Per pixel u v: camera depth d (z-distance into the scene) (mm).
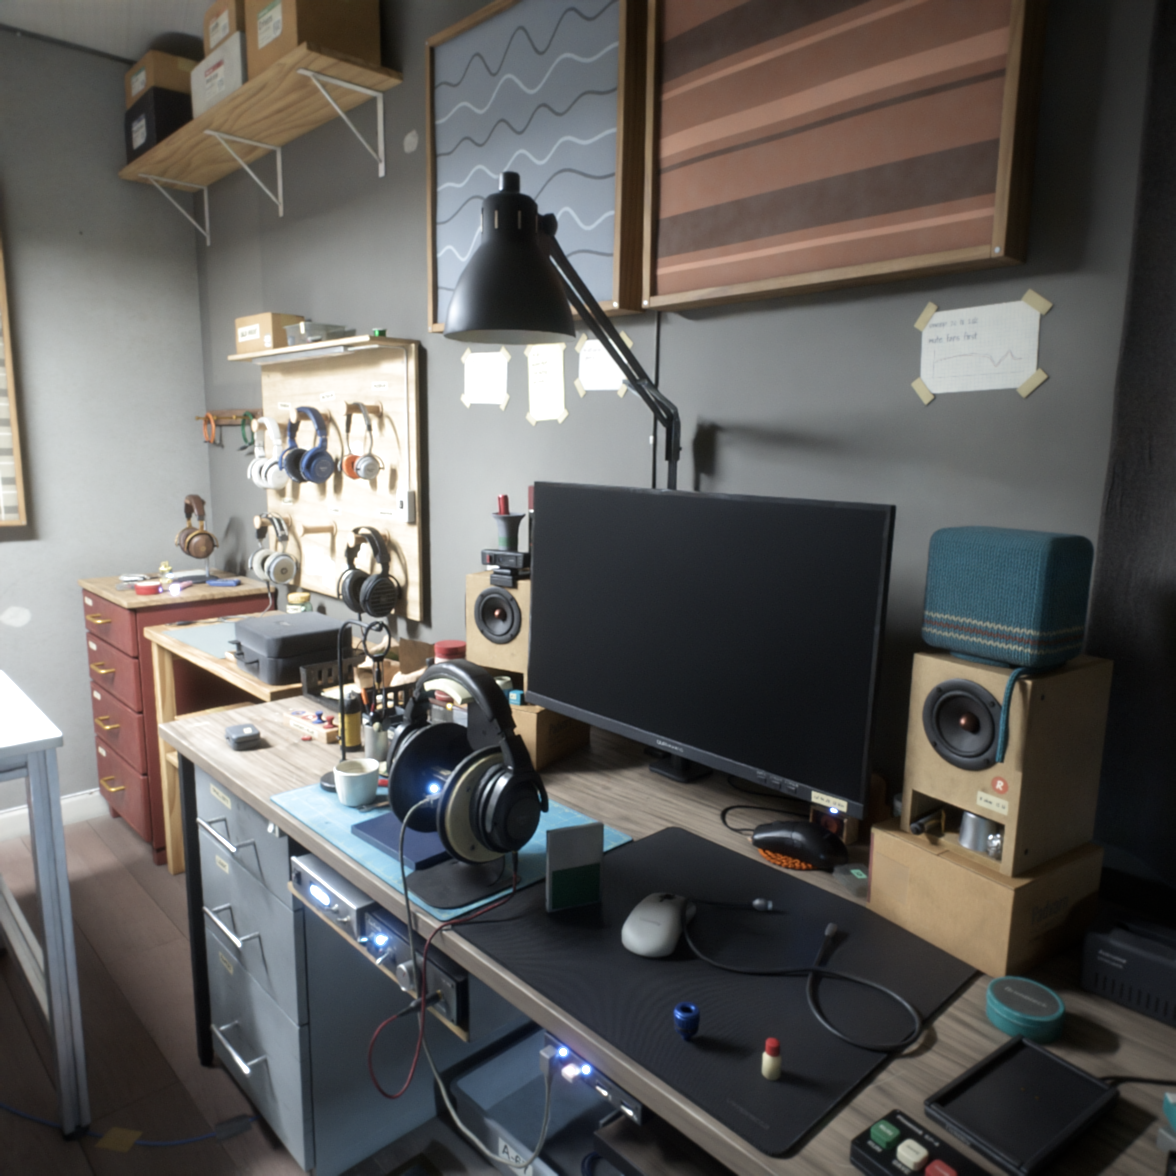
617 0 1423
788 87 1212
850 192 1162
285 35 1902
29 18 2488
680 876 1108
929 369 1172
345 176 2208
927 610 965
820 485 1313
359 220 2182
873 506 973
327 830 1225
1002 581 892
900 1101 739
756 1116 716
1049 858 942
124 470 2898
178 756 1697
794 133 1214
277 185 2481
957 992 886
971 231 1060
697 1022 797
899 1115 698
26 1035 1892
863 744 1001
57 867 1530
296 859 1295
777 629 1076
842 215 1174
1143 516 986
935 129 1074
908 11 1081
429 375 2031
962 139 1054
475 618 1501
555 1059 836
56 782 1511
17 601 2738
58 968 1553
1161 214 942
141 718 2545
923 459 1193
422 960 1045
